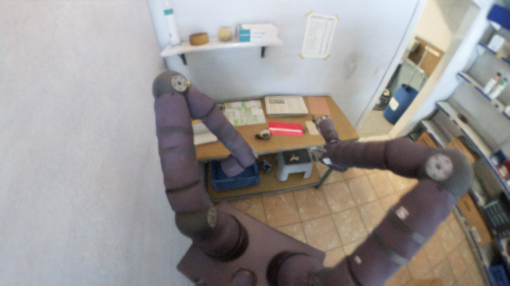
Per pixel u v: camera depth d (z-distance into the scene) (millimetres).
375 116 2531
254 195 1515
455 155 163
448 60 1104
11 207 106
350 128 1053
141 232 479
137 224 468
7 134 113
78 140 282
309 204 1586
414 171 228
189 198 353
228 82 1083
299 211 1541
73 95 265
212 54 906
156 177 677
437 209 168
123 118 477
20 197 126
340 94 1320
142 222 501
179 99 356
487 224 900
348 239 1342
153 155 677
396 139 285
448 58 1097
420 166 216
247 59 974
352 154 384
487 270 706
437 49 1547
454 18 1129
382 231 230
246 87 1141
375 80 1233
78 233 234
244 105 1172
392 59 1063
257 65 1018
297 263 382
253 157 591
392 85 2618
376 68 1132
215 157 904
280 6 739
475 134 1185
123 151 464
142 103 611
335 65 1086
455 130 1518
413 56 1998
